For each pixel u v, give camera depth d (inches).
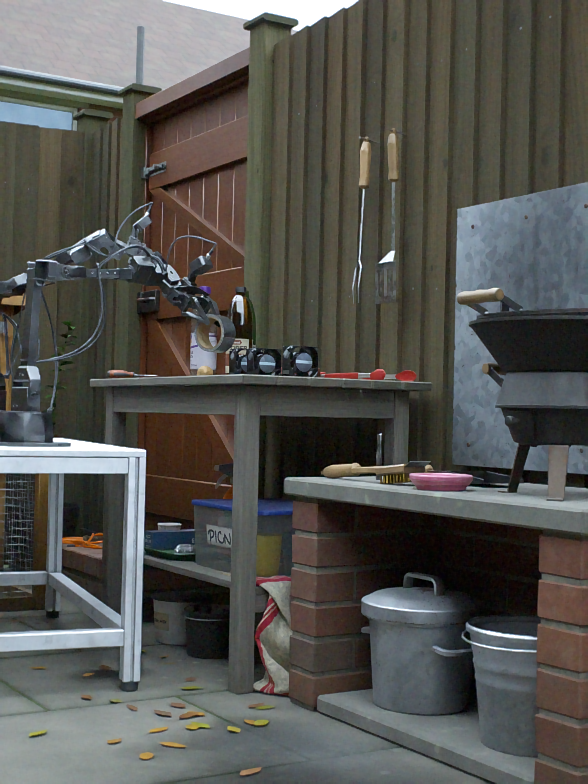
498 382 91.56
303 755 89.44
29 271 114.97
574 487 100.52
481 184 114.28
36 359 115.93
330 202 136.27
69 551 162.88
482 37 114.90
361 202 131.27
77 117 199.75
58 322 196.27
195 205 169.89
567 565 77.31
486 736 87.06
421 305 121.10
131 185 181.55
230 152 159.70
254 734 95.24
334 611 103.46
